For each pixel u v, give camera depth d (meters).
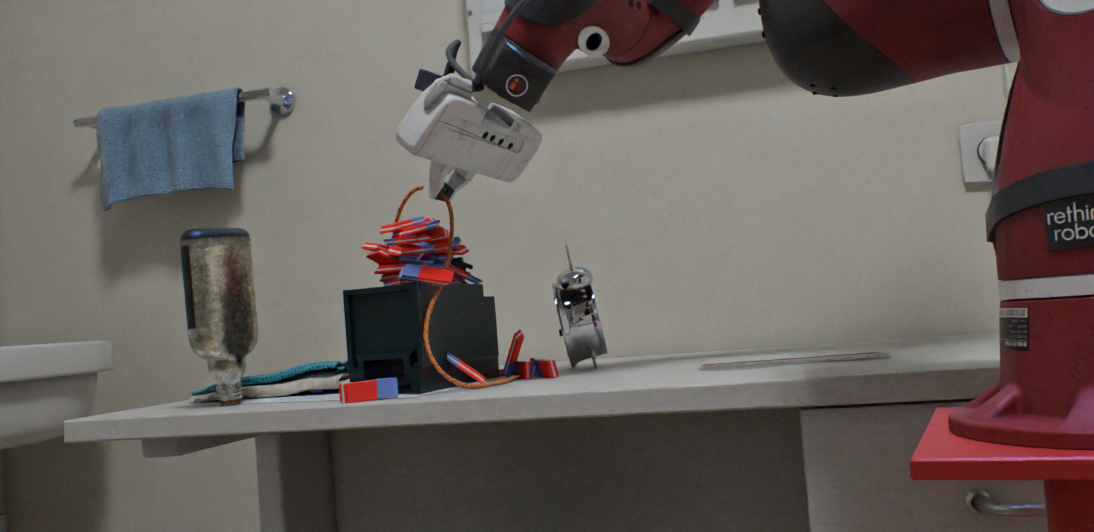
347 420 0.974
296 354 1.667
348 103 1.646
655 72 1.500
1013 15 0.658
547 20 1.004
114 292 1.773
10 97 1.845
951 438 0.594
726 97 1.469
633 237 1.506
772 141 1.449
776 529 1.283
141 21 1.764
